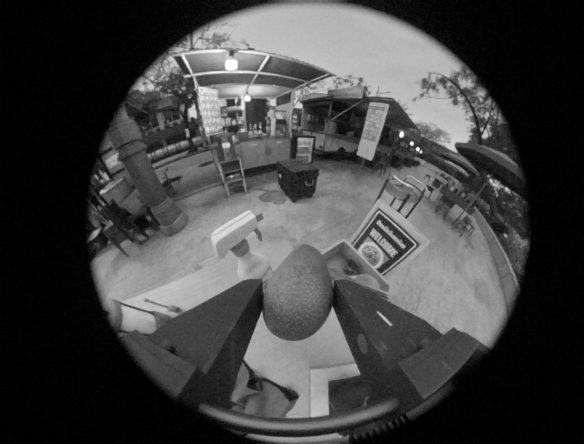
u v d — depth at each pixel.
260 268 0.237
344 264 0.682
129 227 0.682
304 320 0.057
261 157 2.171
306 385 0.129
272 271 0.302
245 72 0.740
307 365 0.164
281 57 0.571
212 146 1.509
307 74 0.964
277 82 1.194
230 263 0.321
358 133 3.604
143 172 0.570
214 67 0.497
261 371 0.141
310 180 1.708
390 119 2.690
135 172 0.487
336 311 0.075
